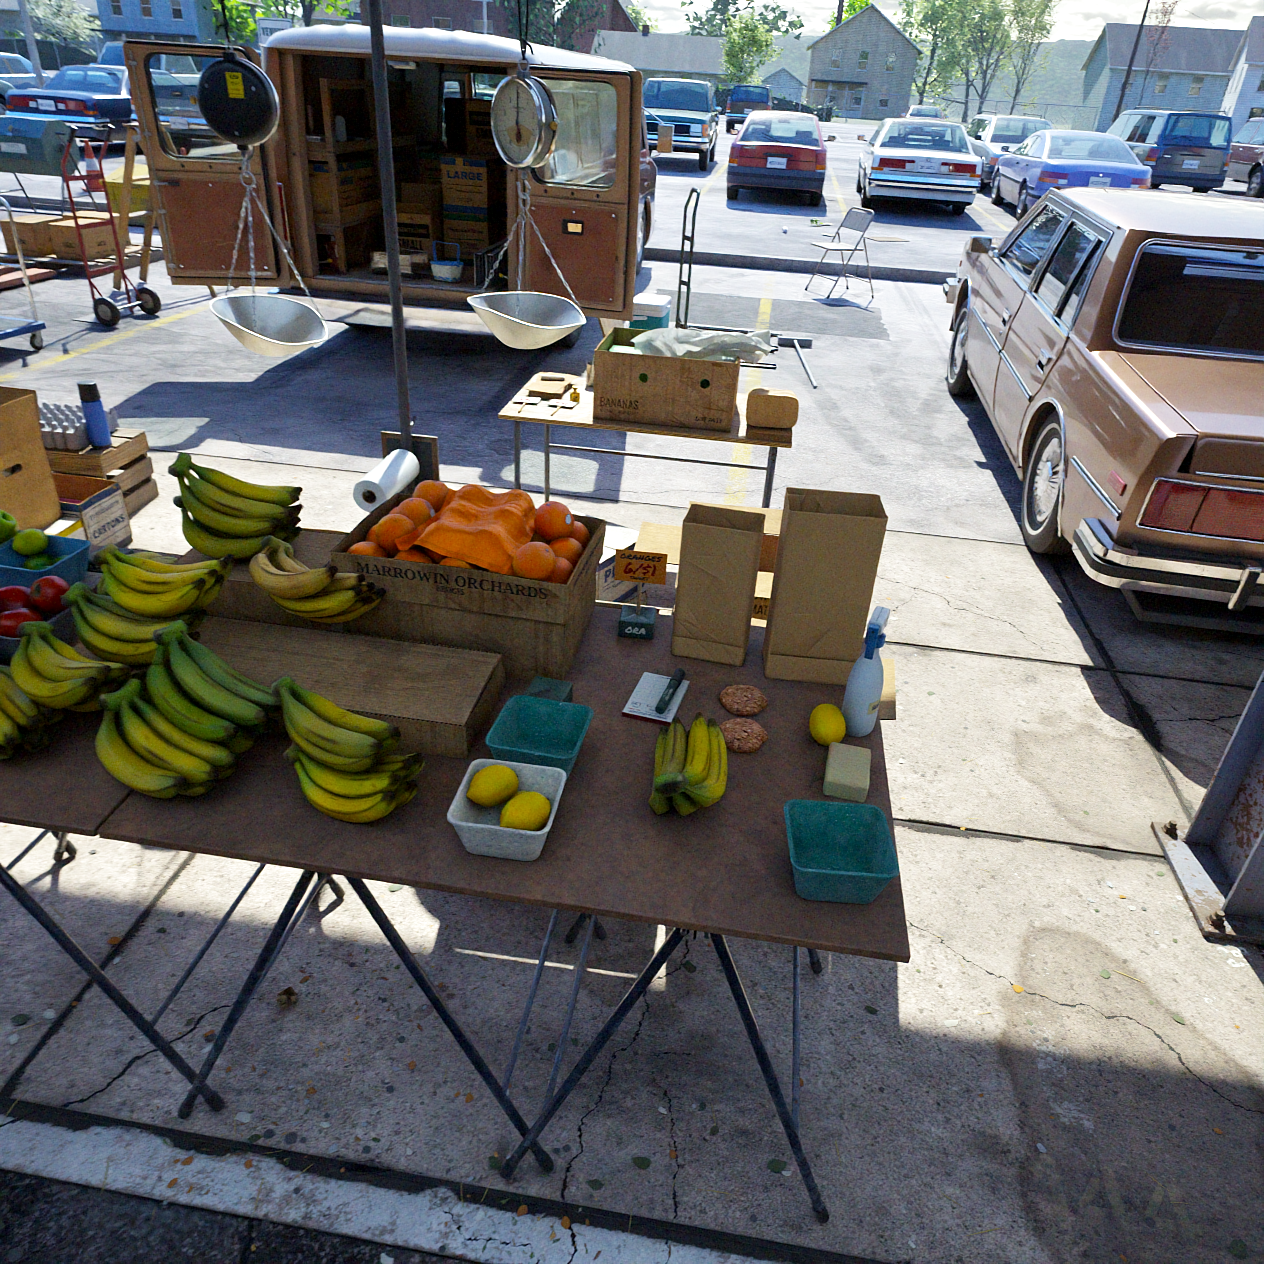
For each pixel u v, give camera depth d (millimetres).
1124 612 3704
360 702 1506
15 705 1428
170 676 1420
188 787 1353
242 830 1337
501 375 6139
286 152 5579
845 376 6608
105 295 7506
